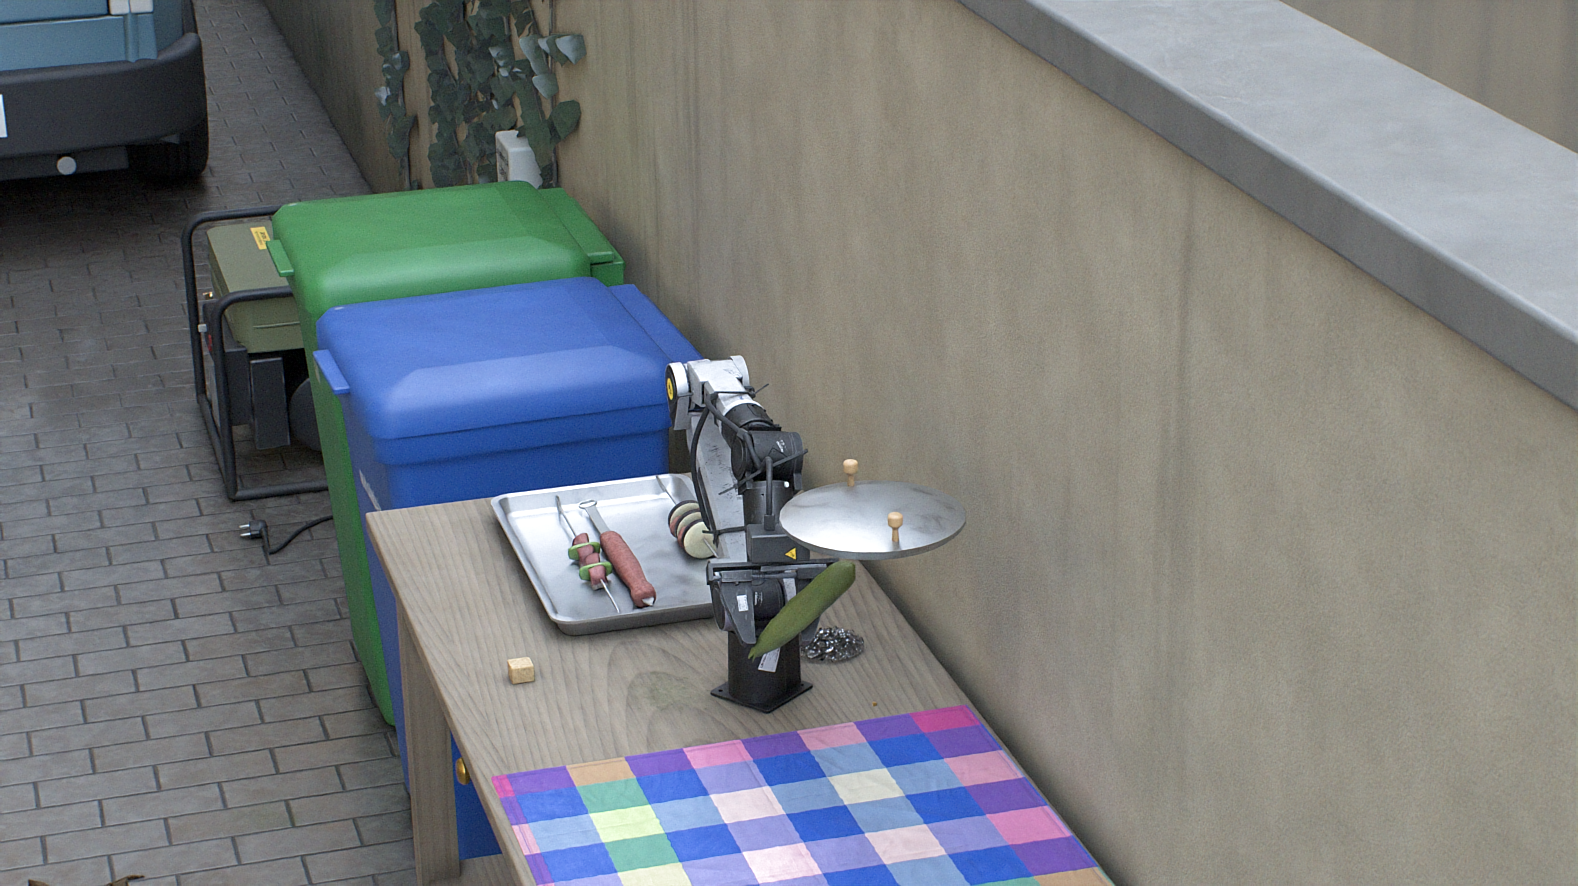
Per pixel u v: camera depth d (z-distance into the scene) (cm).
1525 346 225.2
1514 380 231.6
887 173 379.6
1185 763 307.0
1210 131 276.2
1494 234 240.1
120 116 784.5
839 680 372.1
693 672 374.9
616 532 409.7
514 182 544.2
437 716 429.4
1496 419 235.1
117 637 576.2
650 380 455.0
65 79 775.5
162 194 845.3
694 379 367.9
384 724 540.3
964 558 368.8
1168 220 293.7
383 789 517.6
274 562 607.6
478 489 454.9
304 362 650.3
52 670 563.3
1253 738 289.3
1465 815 248.6
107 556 612.0
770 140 431.3
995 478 353.7
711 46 457.2
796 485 349.9
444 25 679.3
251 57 986.2
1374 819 265.5
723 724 361.7
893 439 391.3
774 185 432.2
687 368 370.7
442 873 438.6
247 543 616.8
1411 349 247.5
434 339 464.5
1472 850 248.1
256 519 628.3
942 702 366.0
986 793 344.3
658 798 344.6
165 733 538.6
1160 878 317.9
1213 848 302.6
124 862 495.8
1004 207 338.9
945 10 350.1
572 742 358.1
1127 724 321.7
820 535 319.5
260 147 887.6
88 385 704.3
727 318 468.6
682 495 424.7
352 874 490.8
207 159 848.8
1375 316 253.1
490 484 455.1
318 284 497.1
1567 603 228.0
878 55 377.1
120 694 553.5
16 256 795.7
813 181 412.5
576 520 419.3
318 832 504.0
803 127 413.9
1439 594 248.1
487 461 453.5
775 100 426.1
